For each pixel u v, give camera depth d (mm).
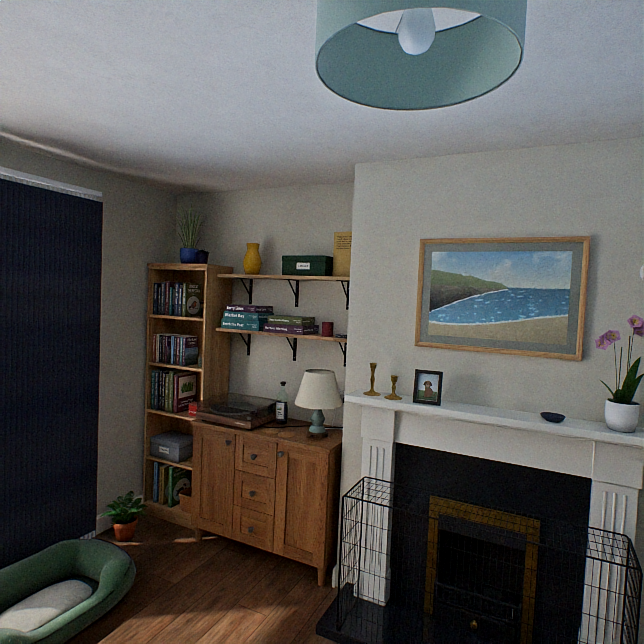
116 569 2329
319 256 2725
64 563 2446
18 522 2419
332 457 2531
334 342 2920
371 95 904
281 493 2621
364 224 2441
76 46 1377
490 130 1901
